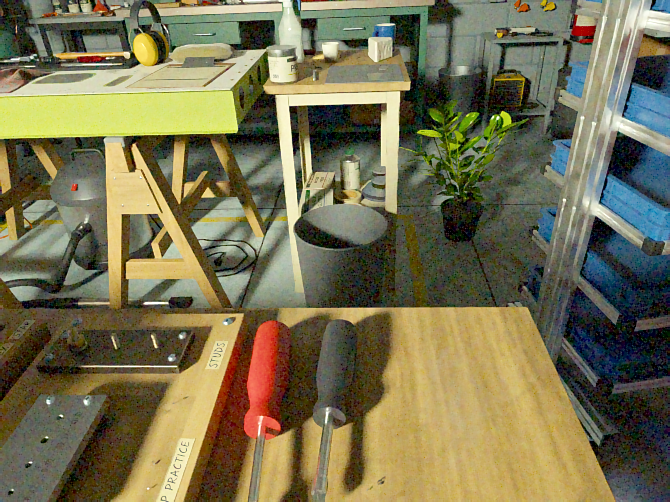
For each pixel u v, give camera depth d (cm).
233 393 36.0
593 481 29.1
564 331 123.4
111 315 41.5
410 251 218.8
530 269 140.2
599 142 97.4
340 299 156.8
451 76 323.1
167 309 44.8
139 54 161.2
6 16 320.0
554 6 322.7
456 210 218.8
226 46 171.4
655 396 145.1
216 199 273.3
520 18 333.7
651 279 113.5
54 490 25.8
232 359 37.0
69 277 212.1
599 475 29.4
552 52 344.0
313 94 155.6
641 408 141.6
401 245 223.6
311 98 156.3
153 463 29.2
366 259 150.4
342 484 29.5
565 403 34.0
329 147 337.1
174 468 28.8
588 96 98.8
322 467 28.7
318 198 194.3
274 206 262.8
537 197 259.4
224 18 284.6
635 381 111.1
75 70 163.4
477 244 221.7
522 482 29.2
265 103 371.7
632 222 98.3
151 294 199.0
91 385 34.7
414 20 333.4
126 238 166.1
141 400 33.4
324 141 348.0
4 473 26.7
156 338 36.3
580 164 103.1
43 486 25.9
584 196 103.4
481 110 341.3
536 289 137.5
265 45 350.2
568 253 111.1
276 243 229.7
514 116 368.5
